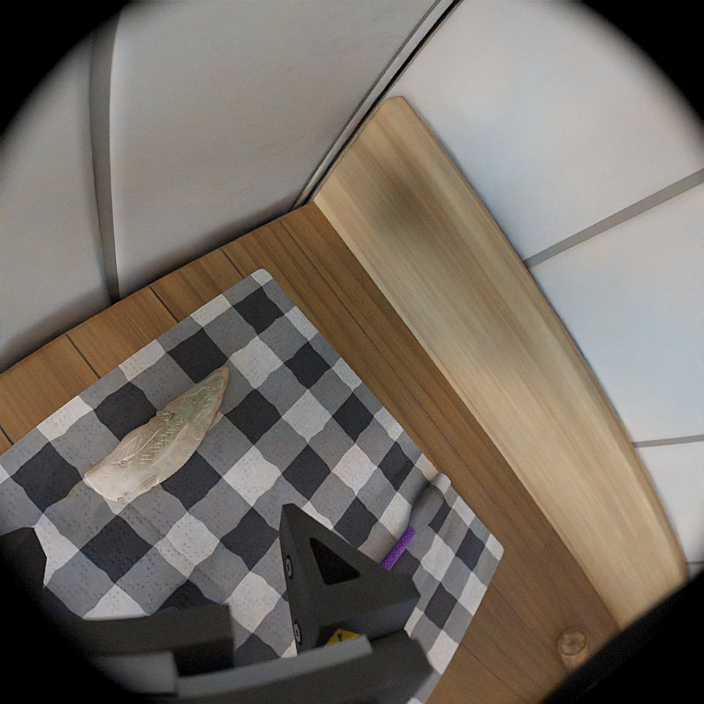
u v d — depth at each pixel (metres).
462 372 0.249
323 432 0.203
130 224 0.141
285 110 0.145
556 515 0.273
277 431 0.190
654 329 0.172
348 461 0.206
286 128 0.160
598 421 0.200
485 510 0.252
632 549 0.239
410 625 0.198
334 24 0.112
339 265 0.242
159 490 0.155
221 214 0.196
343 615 0.092
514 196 0.182
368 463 0.212
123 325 0.165
